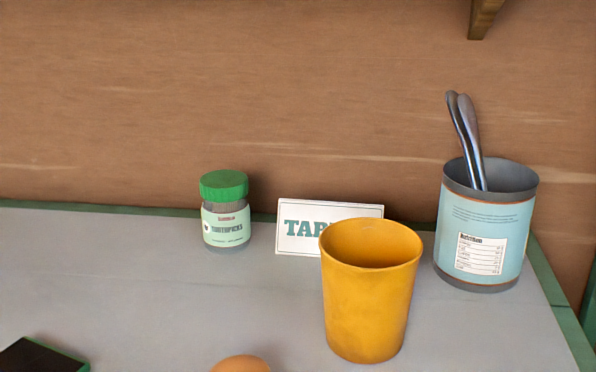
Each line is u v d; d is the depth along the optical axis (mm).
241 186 566
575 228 657
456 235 520
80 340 467
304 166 657
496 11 510
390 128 628
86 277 551
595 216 648
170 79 629
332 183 663
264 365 403
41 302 513
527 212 506
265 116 636
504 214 495
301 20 588
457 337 475
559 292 536
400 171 648
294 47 601
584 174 628
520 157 627
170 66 623
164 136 658
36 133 673
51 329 479
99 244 608
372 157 644
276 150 652
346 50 597
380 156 643
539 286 544
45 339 467
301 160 654
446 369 440
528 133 615
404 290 418
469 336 477
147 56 620
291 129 640
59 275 553
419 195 658
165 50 616
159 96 638
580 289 690
